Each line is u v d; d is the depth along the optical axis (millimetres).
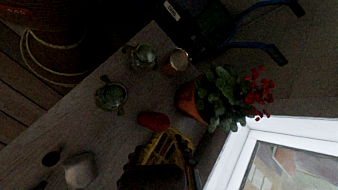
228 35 1261
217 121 405
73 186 358
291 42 704
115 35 1341
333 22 605
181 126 606
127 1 1412
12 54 986
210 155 562
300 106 449
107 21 1321
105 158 456
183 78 636
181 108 552
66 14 395
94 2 457
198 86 410
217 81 384
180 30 1723
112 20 1341
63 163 377
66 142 411
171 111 590
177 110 604
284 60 509
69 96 426
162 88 580
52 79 973
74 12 406
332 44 533
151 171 50
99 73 472
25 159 367
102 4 1269
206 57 717
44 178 368
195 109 450
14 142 361
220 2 1253
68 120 419
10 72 973
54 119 403
